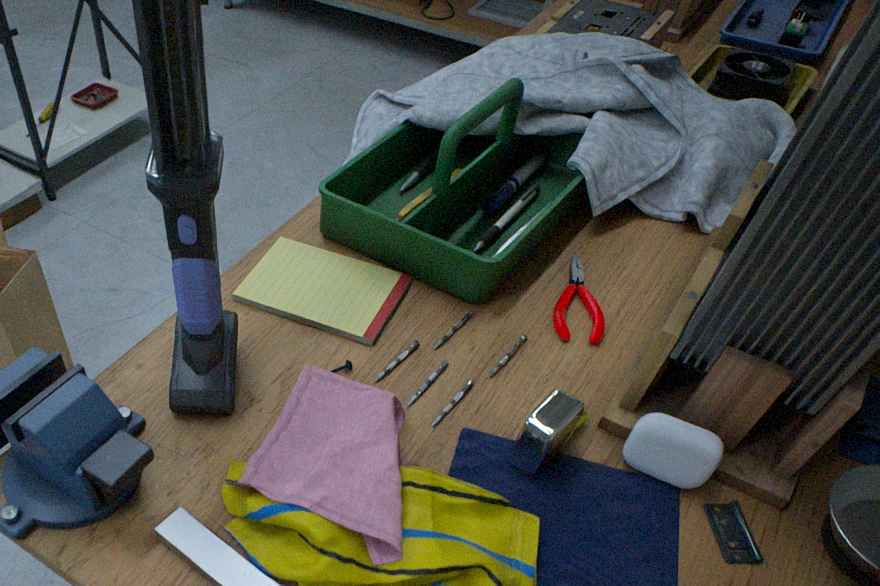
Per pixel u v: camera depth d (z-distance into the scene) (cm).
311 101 265.2
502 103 64.1
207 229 45.0
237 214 220.4
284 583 45.9
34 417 43.2
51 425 43.2
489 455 52.2
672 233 69.3
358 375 57.4
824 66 91.4
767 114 74.3
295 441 52.6
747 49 92.6
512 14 270.1
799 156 37.8
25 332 153.4
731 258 43.2
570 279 63.9
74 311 192.5
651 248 67.8
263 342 59.8
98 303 194.6
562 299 61.9
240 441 53.2
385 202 72.0
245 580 44.9
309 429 53.6
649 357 49.5
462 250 59.3
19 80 195.1
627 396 52.7
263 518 46.8
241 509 47.9
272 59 286.9
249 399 55.8
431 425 53.9
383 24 307.9
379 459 48.4
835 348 43.0
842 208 39.0
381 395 52.9
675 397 54.3
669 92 71.0
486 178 72.2
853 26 99.0
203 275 47.8
